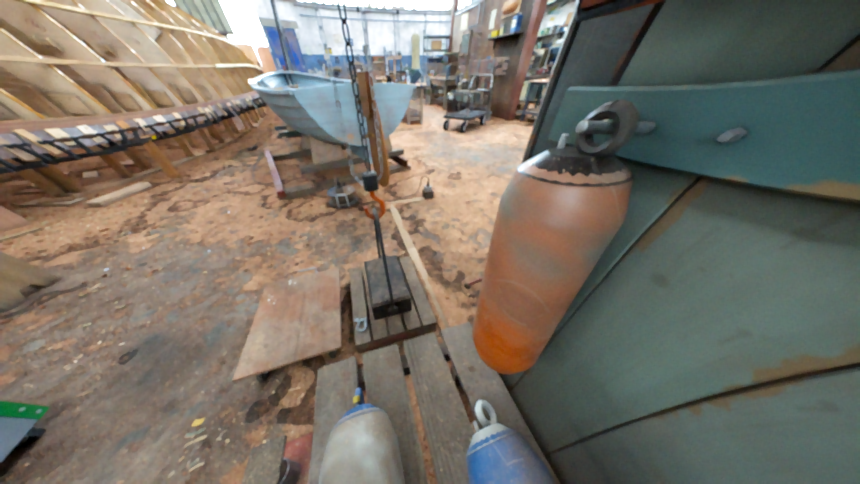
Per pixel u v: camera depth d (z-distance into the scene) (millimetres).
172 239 1849
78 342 1196
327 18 8137
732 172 218
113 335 1211
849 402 221
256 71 6061
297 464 769
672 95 241
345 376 611
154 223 2042
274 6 5885
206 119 3298
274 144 4218
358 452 389
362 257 1626
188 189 2613
